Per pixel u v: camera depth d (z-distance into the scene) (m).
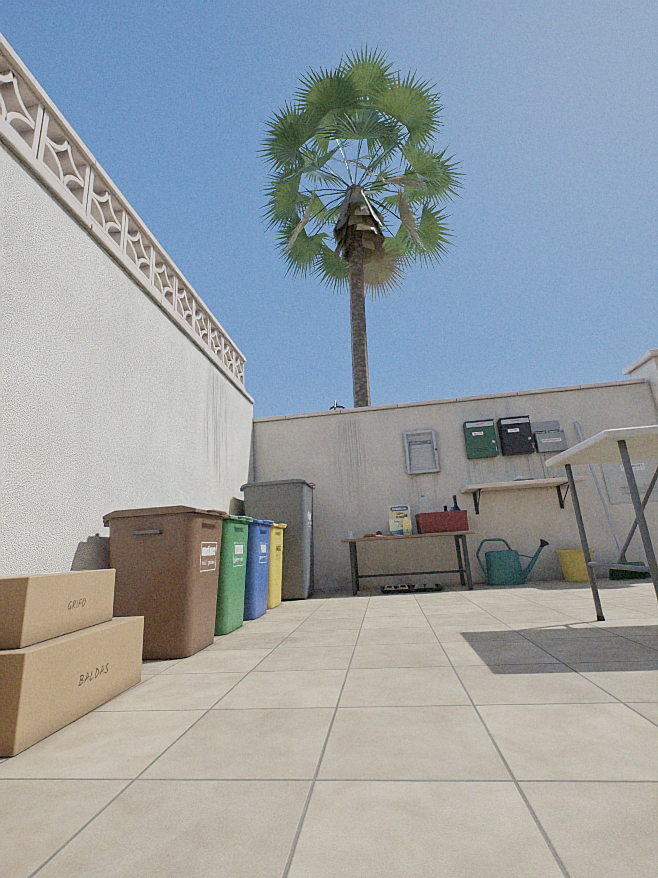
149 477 2.293
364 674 1.276
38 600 1.026
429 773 0.708
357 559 3.864
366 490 4.012
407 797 0.645
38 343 1.607
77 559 1.702
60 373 1.707
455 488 3.900
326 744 0.836
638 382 3.889
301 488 3.469
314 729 0.909
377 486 4.007
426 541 3.818
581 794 0.625
